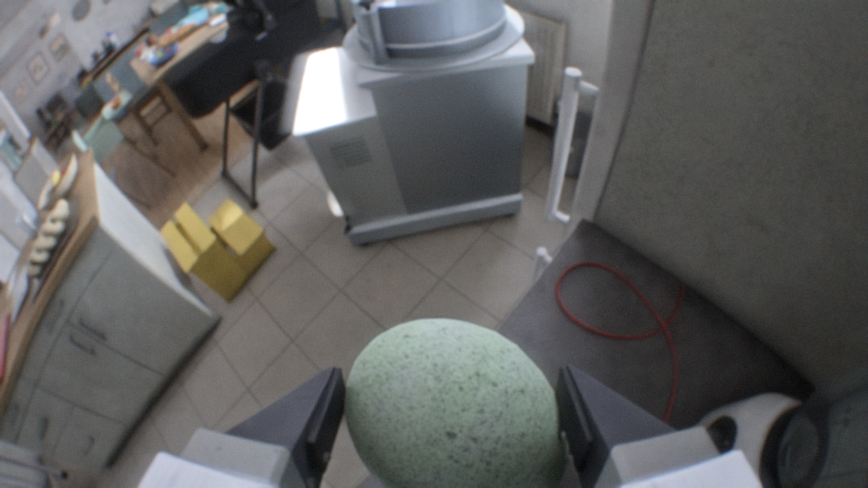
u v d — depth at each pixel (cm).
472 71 99.9
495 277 151.7
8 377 47.1
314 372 138.7
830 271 23.8
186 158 225.7
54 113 397.7
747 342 40.2
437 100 107.2
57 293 70.0
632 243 50.3
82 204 78.6
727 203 32.9
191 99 130.5
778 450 18.3
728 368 39.1
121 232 96.5
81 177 88.8
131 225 114.2
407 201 144.9
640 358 42.5
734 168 29.4
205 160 219.1
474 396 8.3
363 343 143.2
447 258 158.6
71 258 70.8
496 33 96.7
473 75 101.1
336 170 124.2
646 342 43.4
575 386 9.3
